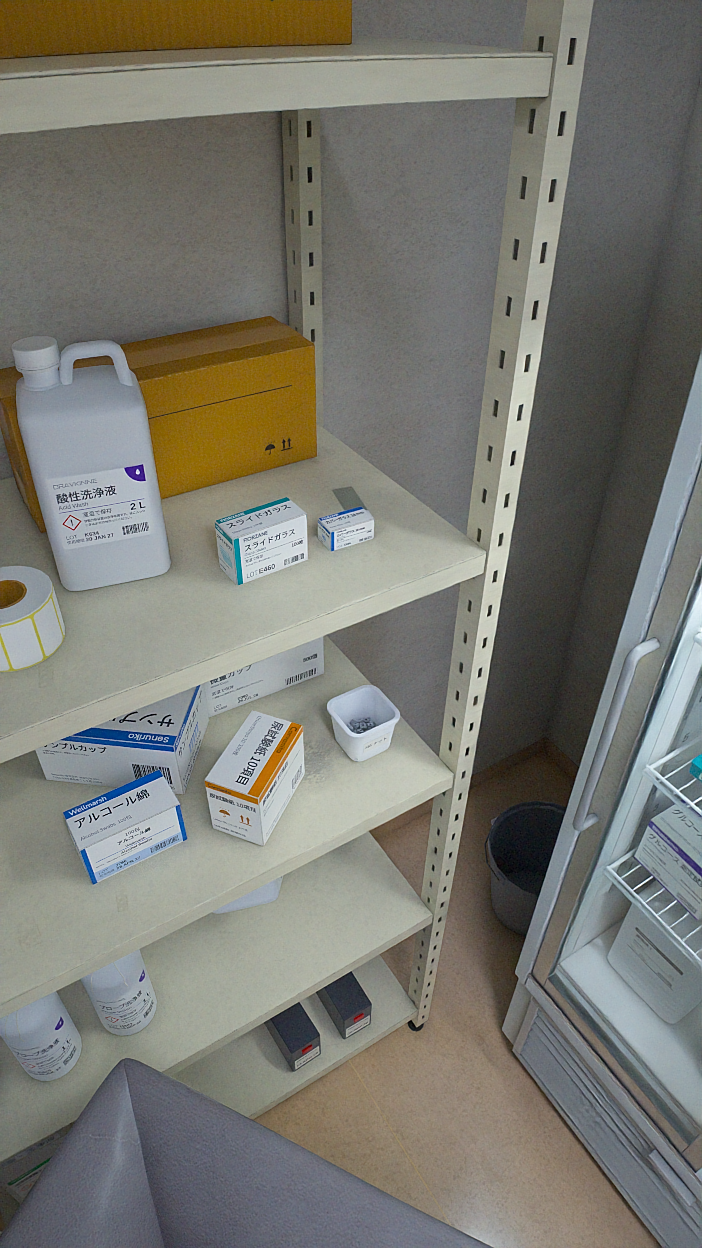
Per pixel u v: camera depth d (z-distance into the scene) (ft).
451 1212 4.644
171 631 2.485
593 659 6.470
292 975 4.157
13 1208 4.295
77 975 2.944
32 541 2.869
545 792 7.155
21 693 2.265
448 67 1.756
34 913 3.070
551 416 4.939
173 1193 2.865
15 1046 3.435
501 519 2.769
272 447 3.228
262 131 3.058
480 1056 5.372
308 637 2.586
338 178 3.336
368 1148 4.922
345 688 4.068
